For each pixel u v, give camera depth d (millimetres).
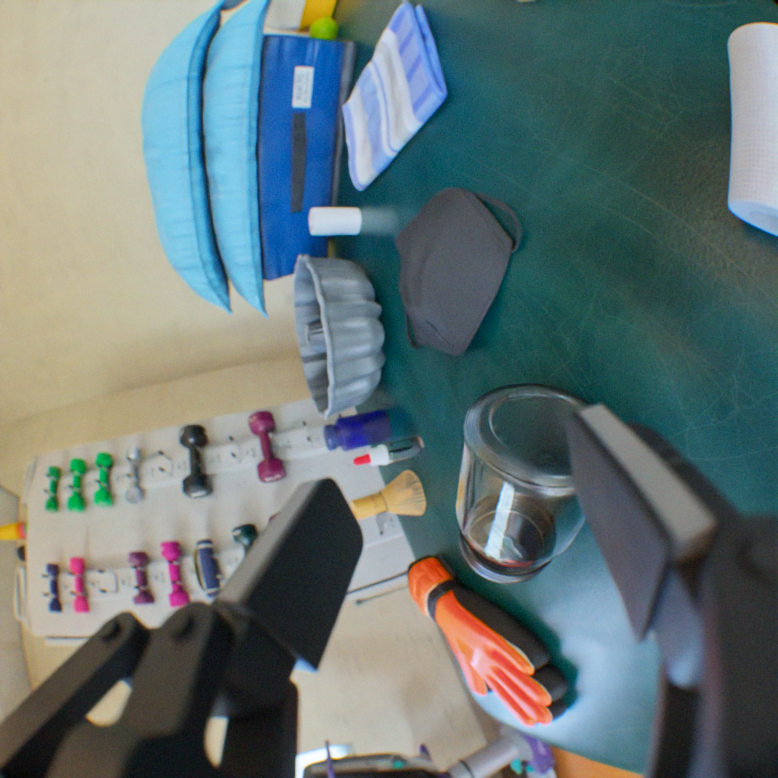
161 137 288
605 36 69
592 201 134
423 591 362
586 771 550
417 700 1283
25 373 1079
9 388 1063
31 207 576
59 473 652
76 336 1138
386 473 566
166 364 1587
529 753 732
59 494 628
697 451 108
